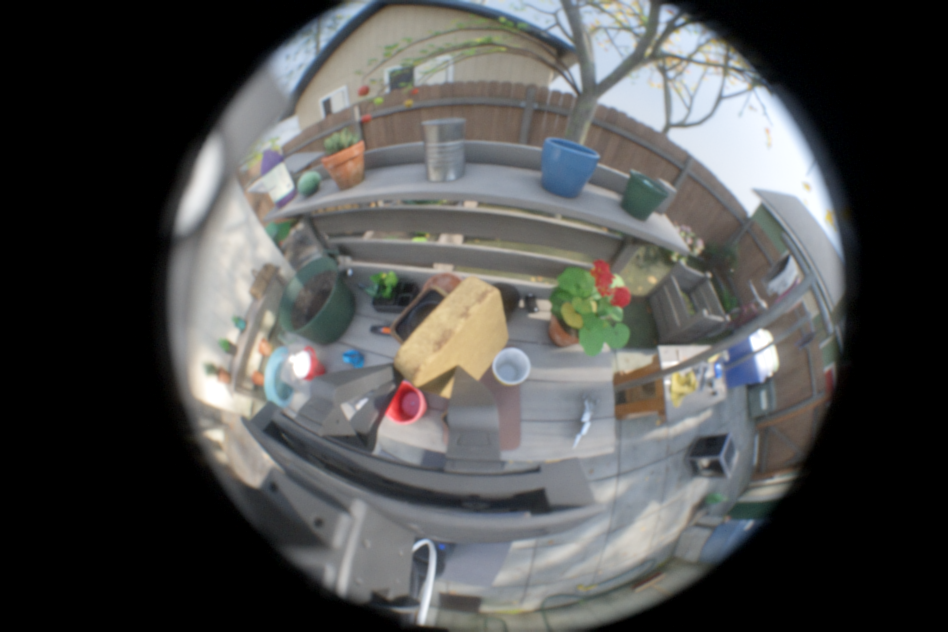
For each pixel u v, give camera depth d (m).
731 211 1.644
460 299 0.126
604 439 0.438
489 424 0.062
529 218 0.466
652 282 2.073
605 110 1.332
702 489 0.598
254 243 0.747
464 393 0.080
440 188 0.274
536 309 0.644
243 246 0.597
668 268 2.331
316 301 0.489
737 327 1.492
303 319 0.434
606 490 0.858
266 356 0.941
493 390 0.500
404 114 1.487
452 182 0.288
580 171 0.241
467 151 0.329
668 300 1.542
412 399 0.451
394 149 0.308
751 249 1.589
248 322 0.670
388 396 0.102
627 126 1.421
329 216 0.444
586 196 0.316
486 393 0.081
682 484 0.734
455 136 0.228
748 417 0.954
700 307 1.494
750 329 0.264
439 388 0.129
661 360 0.867
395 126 1.615
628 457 1.007
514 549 0.564
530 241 0.531
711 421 1.080
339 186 0.265
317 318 0.375
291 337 1.154
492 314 0.146
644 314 1.781
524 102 1.418
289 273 1.380
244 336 0.593
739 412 1.052
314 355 0.432
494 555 0.198
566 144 0.268
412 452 0.949
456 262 0.632
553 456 0.410
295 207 0.253
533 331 0.615
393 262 1.267
